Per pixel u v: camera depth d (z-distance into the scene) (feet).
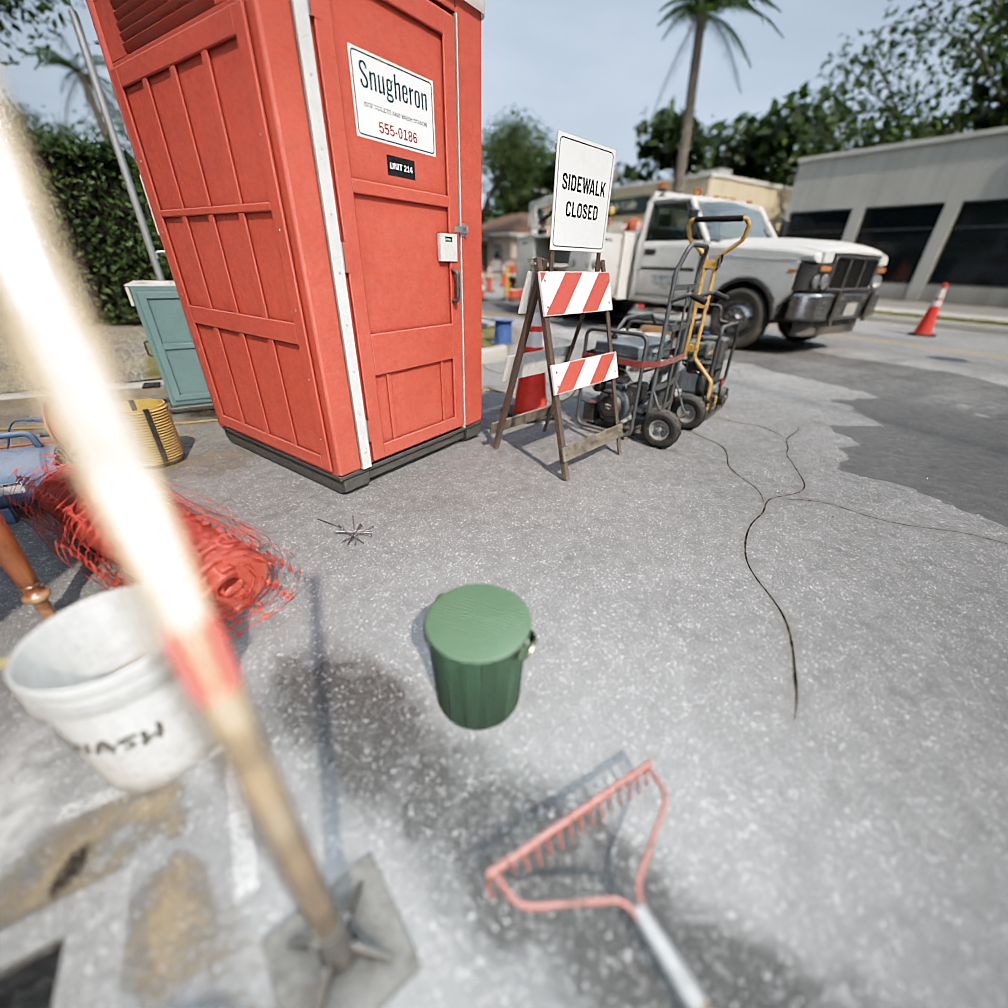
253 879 2.723
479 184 7.326
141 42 5.524
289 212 5.126
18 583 4.193
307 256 5.374
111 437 0.868
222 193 5.740
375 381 6.751
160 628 1.093
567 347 8.760
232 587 4.497
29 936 2.473
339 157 5.291
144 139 6.324
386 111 5.647
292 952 2.408
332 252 5.590
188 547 4.113
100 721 2.715
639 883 2.534
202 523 4.894
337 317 5.952
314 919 2.030
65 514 4.871
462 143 6.781
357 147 5.484
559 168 6.193
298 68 4.698
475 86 6.656
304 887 1.868
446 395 8.278
